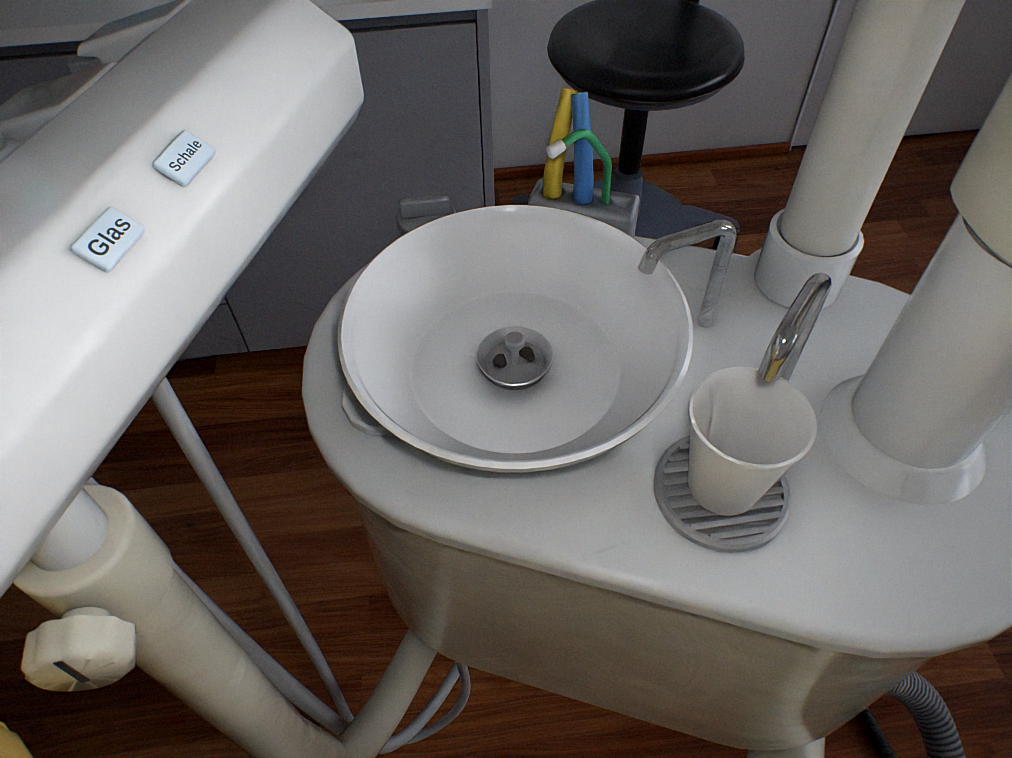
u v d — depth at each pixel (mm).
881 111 464
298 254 1387
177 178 261
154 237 252
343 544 1390
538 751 1165
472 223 561
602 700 691
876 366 474
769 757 717
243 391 1619
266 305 1478
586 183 591
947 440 454
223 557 1378
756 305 599
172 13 340
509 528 481
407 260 546
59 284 229
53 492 226
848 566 460
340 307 606
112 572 295
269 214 307
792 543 470
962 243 380
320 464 1499
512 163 2042
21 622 1309
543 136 1988
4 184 257
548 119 1950
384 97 1164
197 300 273
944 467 478
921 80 452
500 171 2038
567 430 496
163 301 255
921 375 432
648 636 543
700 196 2001
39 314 222
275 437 1542
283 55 314
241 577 1353
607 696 677
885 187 2010
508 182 2054
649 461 510
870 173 501
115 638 287
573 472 506
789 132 2076
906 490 484
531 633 610
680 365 463
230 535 1406
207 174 272
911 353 433
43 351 219
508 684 1228
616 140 2026
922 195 1986
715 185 2029
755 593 451
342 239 1372
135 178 256
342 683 1234
